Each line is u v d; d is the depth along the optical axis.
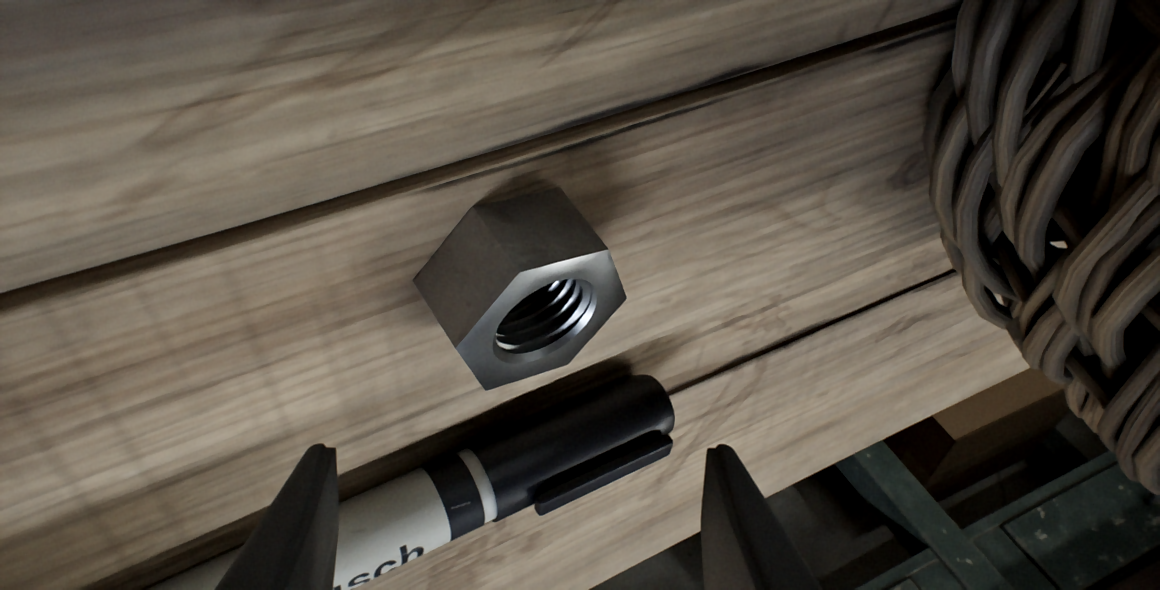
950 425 1.910
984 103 0.202
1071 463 2.363
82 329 0.157
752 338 0.277
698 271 0.238
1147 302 0.182
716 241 0.233
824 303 0.285
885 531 2.297
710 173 0.213
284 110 0.147
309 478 0.122
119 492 0.186
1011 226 0.210
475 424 0.233
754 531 0.116
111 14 0.126
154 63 0.133
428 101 0.160
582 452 0.235
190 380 0.176
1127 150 0.176
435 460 0.231
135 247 0.151
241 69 0.139
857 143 0.235
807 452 0.362
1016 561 1.607
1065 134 0.188
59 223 0.142
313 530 0.117
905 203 0.268
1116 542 1.645
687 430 0.296
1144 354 0.218
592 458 0.236
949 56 0.229
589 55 0.171
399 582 0.267
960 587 1.568
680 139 0.199
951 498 2.371
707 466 0.132
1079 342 0.216
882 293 0.300
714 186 0.217
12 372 0.156
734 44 0.188
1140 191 0.176
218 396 0.182
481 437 0.235
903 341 0.335
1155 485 0.213
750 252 0.244
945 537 1.610
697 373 0.274
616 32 0.170
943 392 0.392
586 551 0.319
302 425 0.200
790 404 0.323
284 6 0.136
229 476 0.199
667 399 0.246
